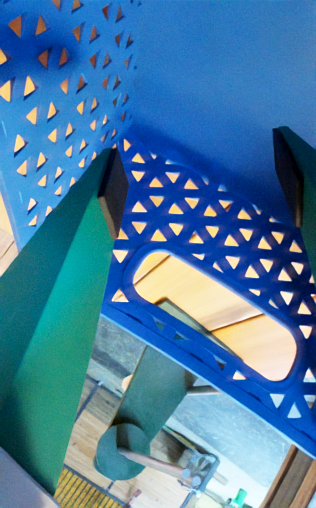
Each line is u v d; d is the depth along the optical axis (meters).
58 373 0.075
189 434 4.646
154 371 0.400
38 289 0.073
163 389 0.399
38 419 0.068
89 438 5.263
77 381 0.083
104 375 4.814
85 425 5.273
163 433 5.289
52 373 0.072
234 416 3.007
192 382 0.401
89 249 0.088
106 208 0.096
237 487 5.578
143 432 0.383
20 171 0.316
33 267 0.079
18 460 0.063
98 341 3.718
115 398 5.306
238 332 0.321
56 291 0.073
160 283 0.344
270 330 0.281
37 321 0.067
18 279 0.079
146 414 0.397
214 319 0.333
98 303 0.094
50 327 0.071
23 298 0.074
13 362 0.063
